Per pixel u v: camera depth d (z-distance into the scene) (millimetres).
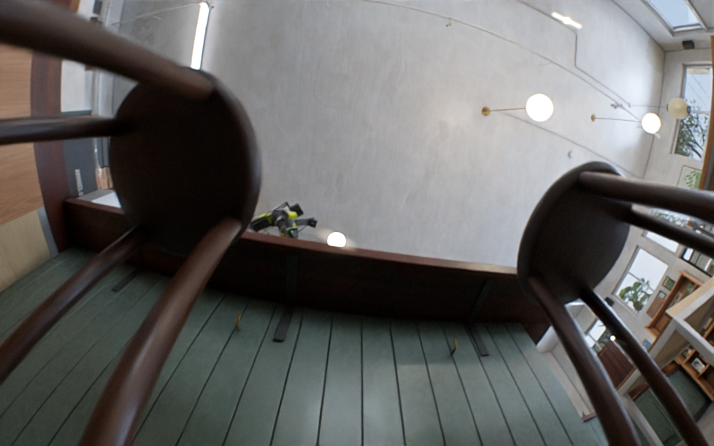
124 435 72
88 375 302
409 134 2897
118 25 2017
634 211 286
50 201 537
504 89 2593
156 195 305
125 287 597
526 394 478
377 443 373
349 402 460
